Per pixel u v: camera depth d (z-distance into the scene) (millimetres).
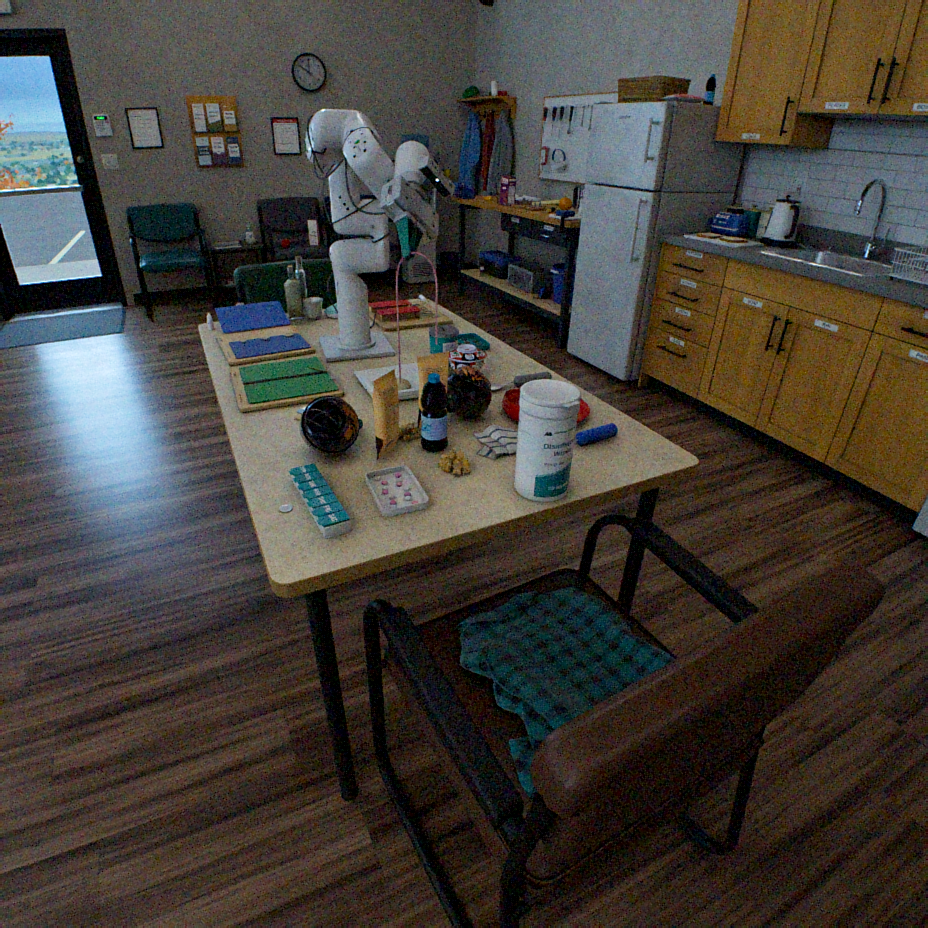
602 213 3281
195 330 4330
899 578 1969
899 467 2199
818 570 2007
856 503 2394
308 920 1061
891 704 1507
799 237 2902
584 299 3607
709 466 2650
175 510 2259
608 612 1128
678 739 552
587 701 948
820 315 2368
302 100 4830
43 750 1343
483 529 981
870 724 1453
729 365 2853
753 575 1982
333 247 1594
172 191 4713
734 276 2700
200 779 1305
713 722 595
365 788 1304
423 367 1218
